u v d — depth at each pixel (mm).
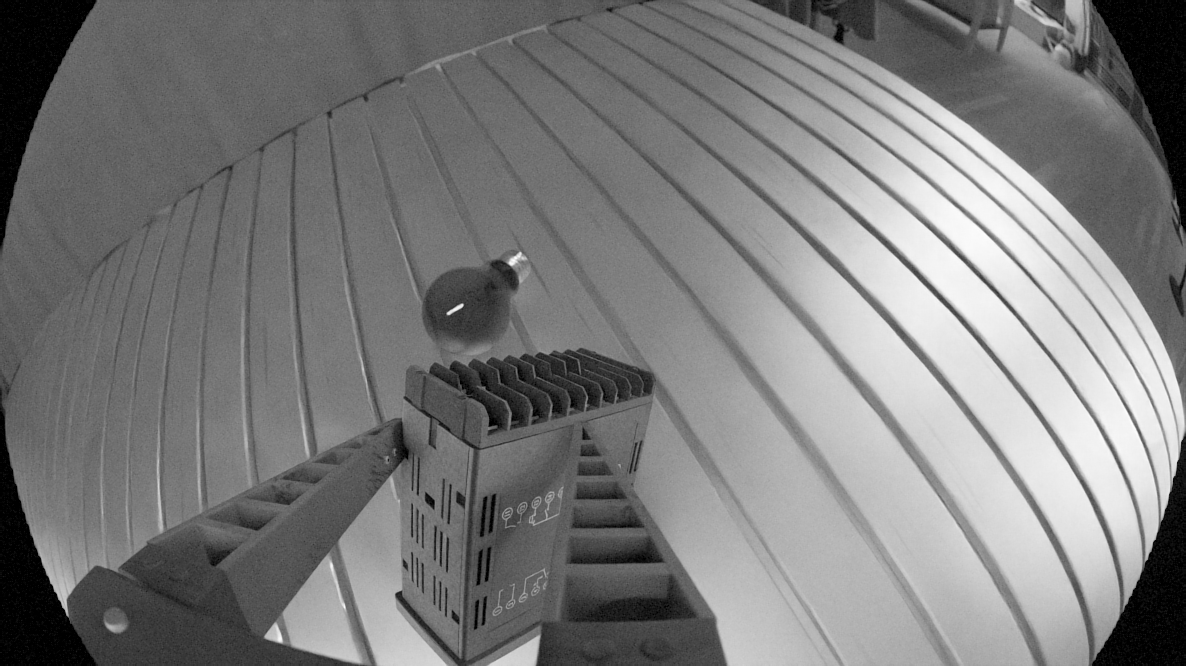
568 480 115
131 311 432
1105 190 1548
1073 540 198
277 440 314
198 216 517
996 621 189
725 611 229
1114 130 1940
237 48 472
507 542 151
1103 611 149
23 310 416
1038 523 215
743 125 471
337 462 130
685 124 471
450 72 613
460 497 139
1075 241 338
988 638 185
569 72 564
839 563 233
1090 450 228
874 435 272
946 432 264
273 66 522
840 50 563
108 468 309
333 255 419
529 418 145
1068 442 238
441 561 150
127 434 330
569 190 427
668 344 326
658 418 297
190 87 459
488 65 622
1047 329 291
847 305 328
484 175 455
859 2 1513
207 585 60
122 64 357
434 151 515
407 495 160
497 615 157
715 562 245
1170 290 1129
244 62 493
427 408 149
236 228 478
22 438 343
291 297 398
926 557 224
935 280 331
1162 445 195
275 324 380
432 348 346
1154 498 173
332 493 110
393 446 150
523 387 158
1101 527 199
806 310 329
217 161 569
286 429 319
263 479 297
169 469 306
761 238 372
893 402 282
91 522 274
